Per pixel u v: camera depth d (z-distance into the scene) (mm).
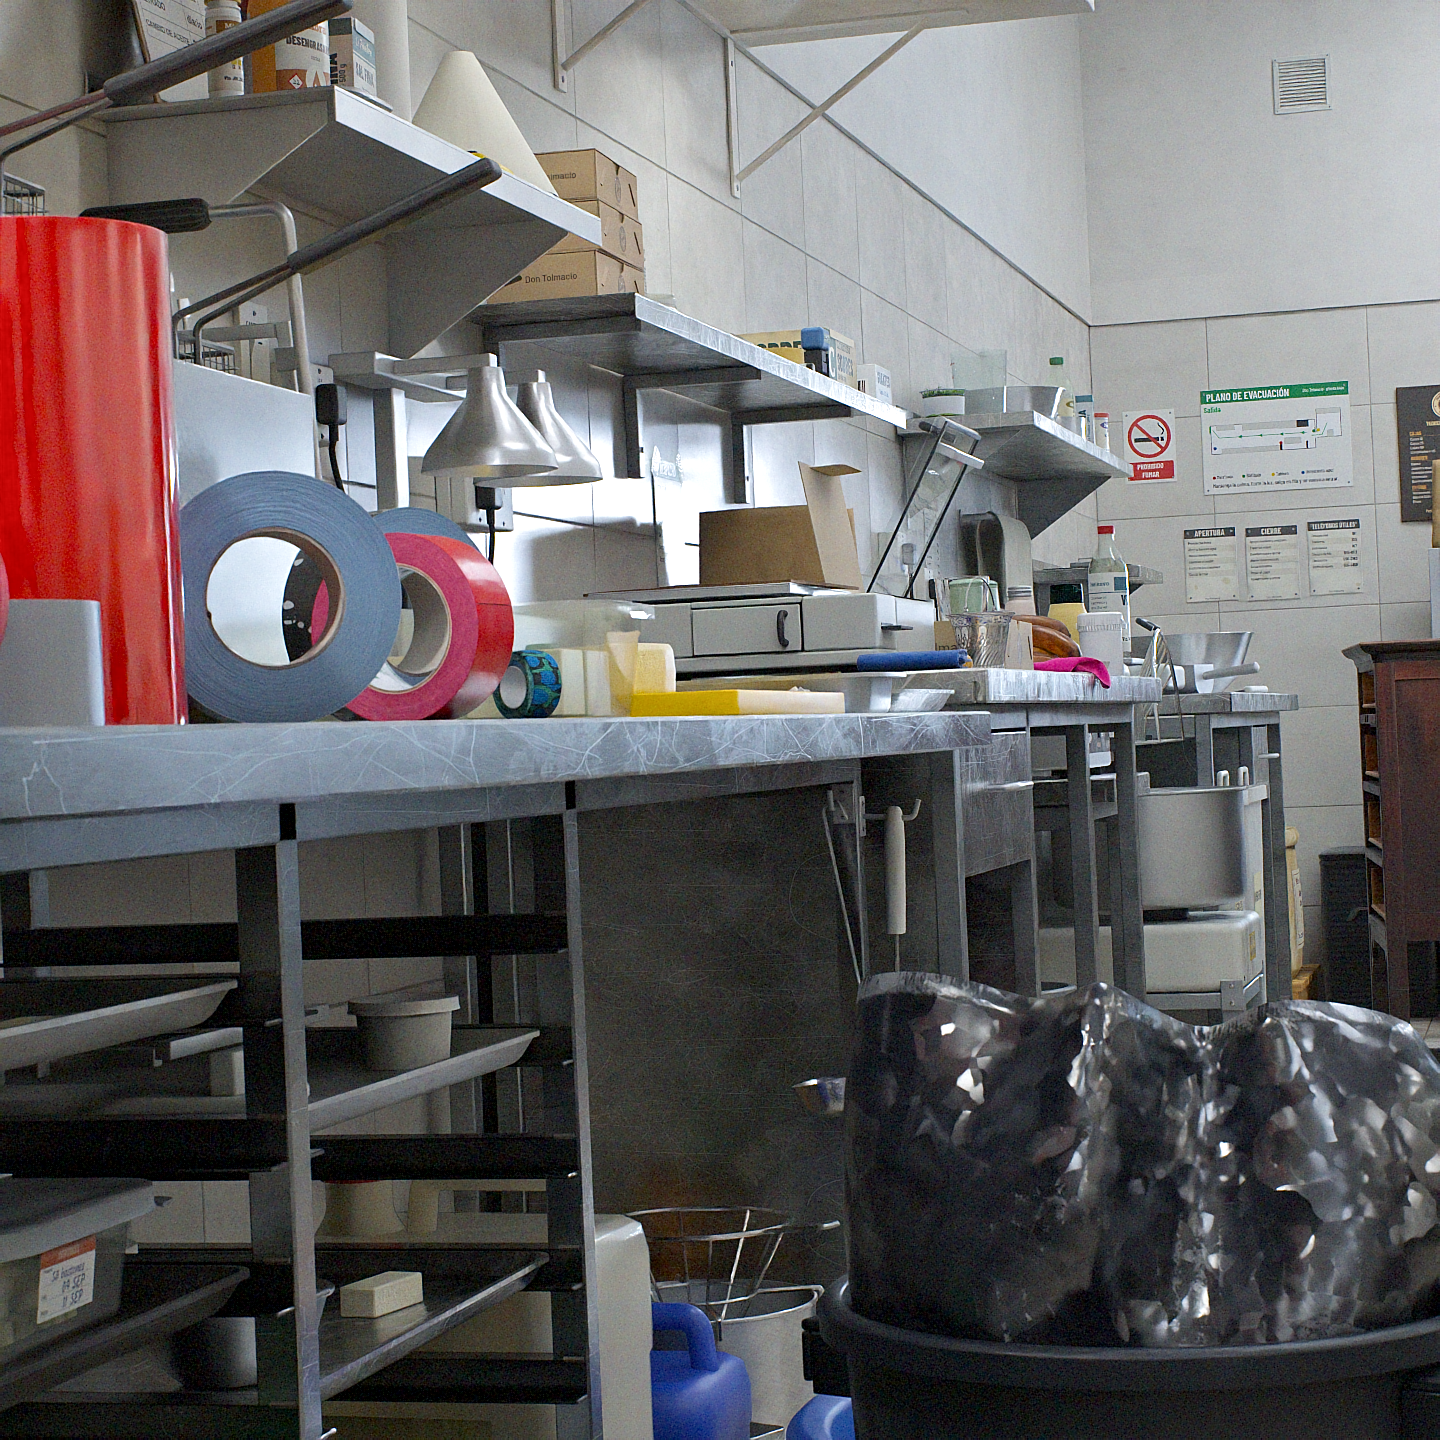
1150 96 9019
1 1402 1602
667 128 4773
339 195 3324
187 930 2527
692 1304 3252
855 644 3658
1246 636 7411
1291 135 8915
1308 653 8916
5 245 1578
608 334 3867
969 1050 1939
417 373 3377
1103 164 9055
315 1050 2483
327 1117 2033
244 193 3203
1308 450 8912
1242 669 6596
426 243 3567
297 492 1772
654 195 4686
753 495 5185
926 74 6771
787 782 3145
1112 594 6295
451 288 3560
